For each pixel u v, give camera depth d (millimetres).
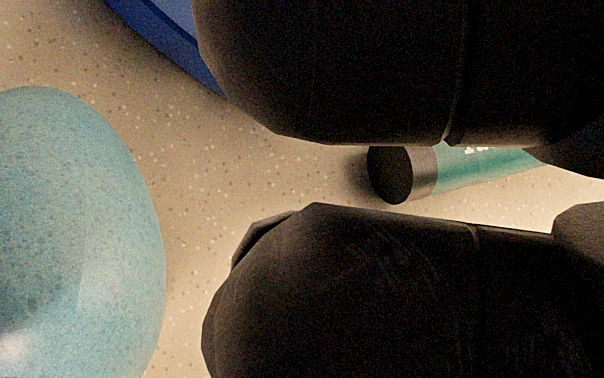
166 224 286
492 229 98
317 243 93
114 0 286
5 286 203
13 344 203
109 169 224
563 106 92
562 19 88
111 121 284
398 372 89
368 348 89
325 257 92
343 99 90
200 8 94
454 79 89
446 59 89
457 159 317
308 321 90
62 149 220
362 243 93
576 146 95
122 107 287
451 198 339
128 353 217
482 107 92
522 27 88
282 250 94
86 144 224
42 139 220
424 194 316
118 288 214
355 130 94
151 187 286
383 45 88
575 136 95
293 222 98
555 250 95
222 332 96
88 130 228
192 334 284
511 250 94
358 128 94
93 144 226
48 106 229
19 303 203
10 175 212
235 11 90
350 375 89
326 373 89
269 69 90
